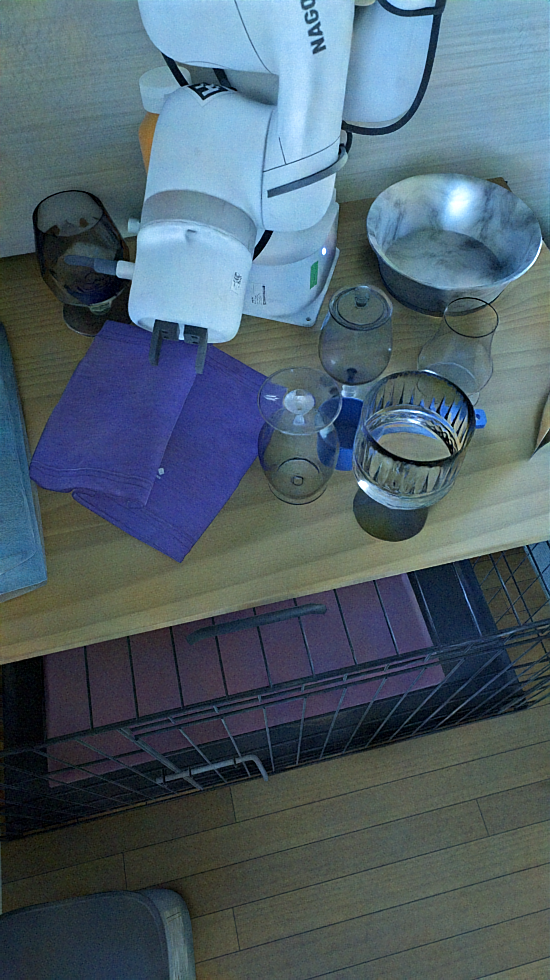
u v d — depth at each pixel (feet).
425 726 3.508
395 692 3.749
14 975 2.392
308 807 3.537
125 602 1.855
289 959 3.207
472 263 2.503
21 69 2.132
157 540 1.922
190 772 2.576
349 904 3.317
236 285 1.385
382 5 1.531
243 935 3.256
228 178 1.333
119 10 2.054
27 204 2.538
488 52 2.444
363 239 2.593
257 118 1.327
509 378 2.243
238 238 1.354
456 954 3.212
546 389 2.219
